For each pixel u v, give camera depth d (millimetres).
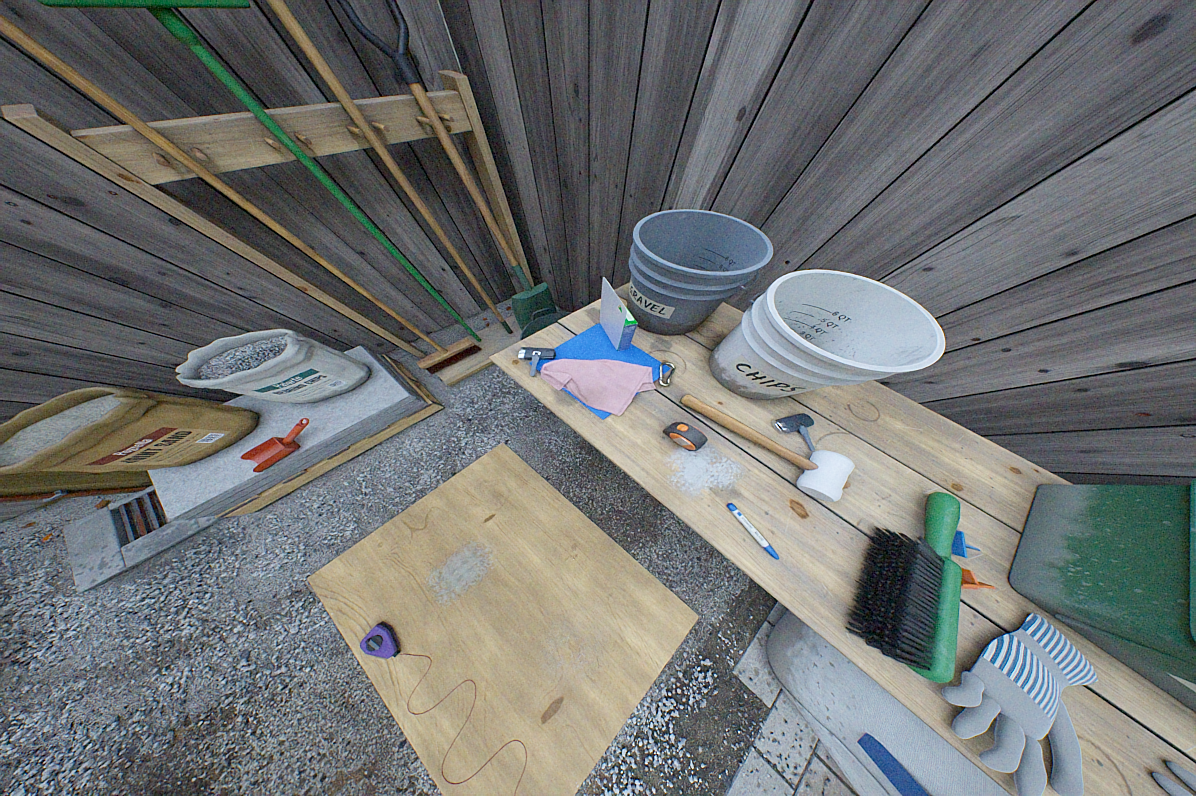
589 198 789
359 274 990
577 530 1029
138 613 847
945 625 320
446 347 1441
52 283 604
